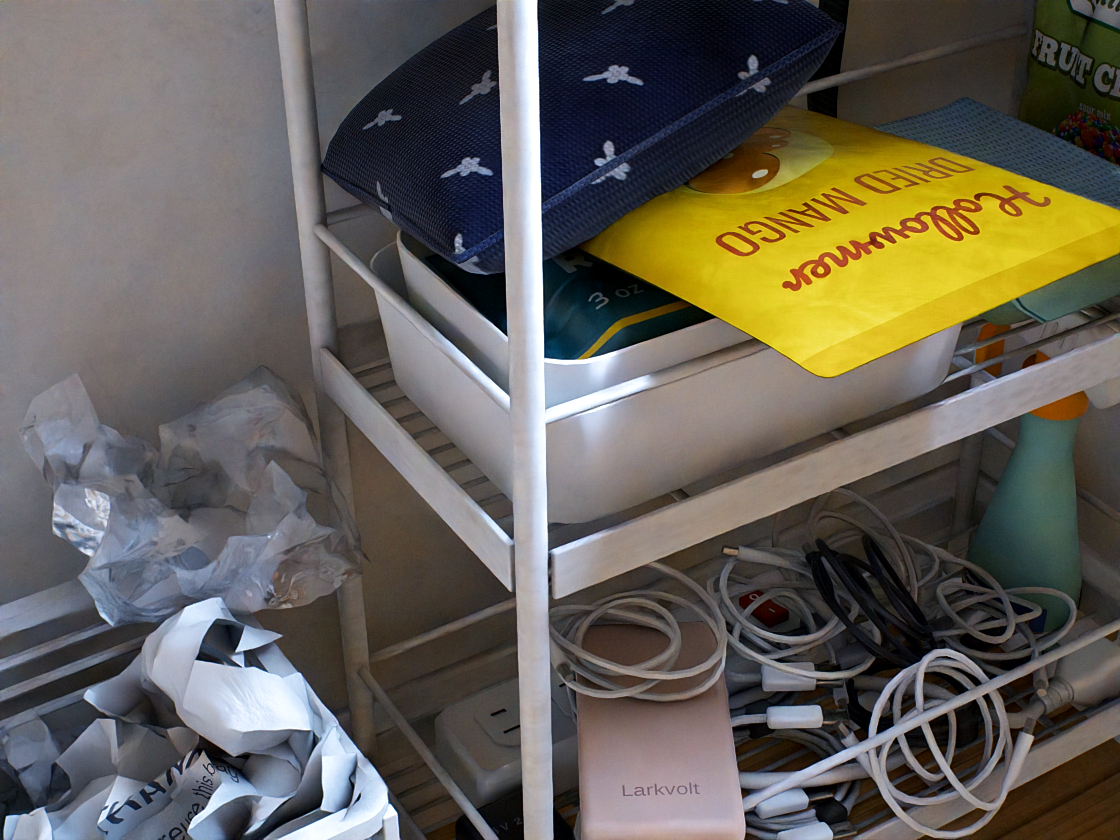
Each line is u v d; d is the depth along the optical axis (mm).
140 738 649
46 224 665
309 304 678
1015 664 851
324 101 702
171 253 699
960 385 1008
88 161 661
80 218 671
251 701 608
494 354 602
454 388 622
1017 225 567
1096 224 571
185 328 719
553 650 721
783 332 526
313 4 679
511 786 780
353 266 634
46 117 645
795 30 599
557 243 588
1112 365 693
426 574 857
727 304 546
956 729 804
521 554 573
